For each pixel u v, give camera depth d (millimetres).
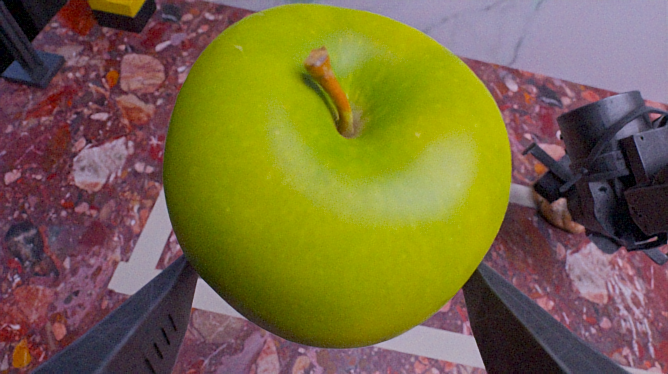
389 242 69
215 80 77
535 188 435
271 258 71
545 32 597
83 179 473
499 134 82
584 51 611
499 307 94
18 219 439
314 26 86
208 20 641
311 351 404
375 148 76
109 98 539
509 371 91
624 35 575
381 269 70
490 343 99
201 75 81
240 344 400
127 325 82
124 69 568
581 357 76
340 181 70
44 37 584
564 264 486
